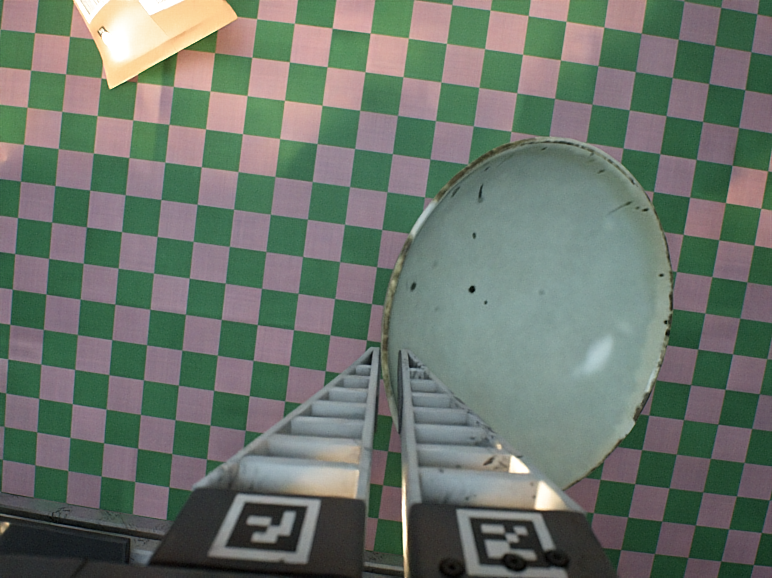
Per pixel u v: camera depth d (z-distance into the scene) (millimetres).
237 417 351
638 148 329
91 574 75
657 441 346
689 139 328
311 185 336
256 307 344
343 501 105
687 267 335
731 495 349
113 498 358
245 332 345
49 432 355
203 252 341
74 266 344
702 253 334
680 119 327
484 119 330
